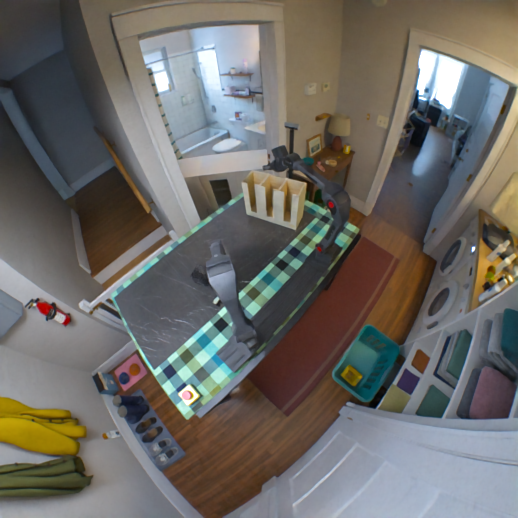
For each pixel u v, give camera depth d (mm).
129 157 1115
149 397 1384
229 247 1217
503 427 140
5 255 576
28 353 784
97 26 394
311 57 1240
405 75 1140
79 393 1017
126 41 511
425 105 4927
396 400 952
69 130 2130
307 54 1196
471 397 395
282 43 995
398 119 1459
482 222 1131
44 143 1919
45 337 876
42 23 515
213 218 1384
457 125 3831
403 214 2431
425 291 1737
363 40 1173
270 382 1446
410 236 2194
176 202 1229
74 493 283
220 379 774
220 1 598
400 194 2687
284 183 1125
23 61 863
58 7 464
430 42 784
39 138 1819
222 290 597
